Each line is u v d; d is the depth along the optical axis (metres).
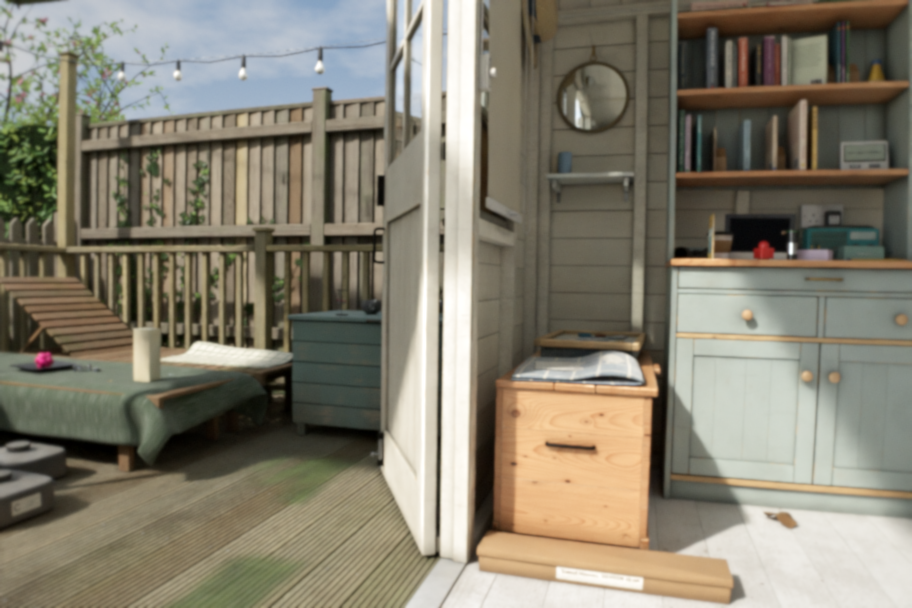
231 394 2.432
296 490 2.022
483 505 1.826
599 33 2.399
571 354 1.926
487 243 1.821
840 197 2.174
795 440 1.869
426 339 1.510
